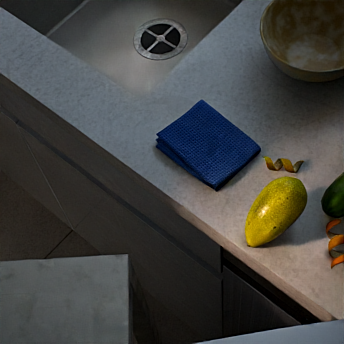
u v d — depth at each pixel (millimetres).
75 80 886
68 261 809
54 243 1753
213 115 815
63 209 1505
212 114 815
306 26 870
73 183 1210
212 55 883
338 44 855
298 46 864
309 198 753
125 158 810
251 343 183
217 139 797
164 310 1621
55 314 775
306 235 729
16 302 788
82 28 1247
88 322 765
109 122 843
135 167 802
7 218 1811
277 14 853
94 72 890
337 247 718
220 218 752
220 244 773
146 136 824
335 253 712
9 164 1577
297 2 856
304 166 776
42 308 780
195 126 812
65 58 909
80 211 1371
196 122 815
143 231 1095
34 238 1768
